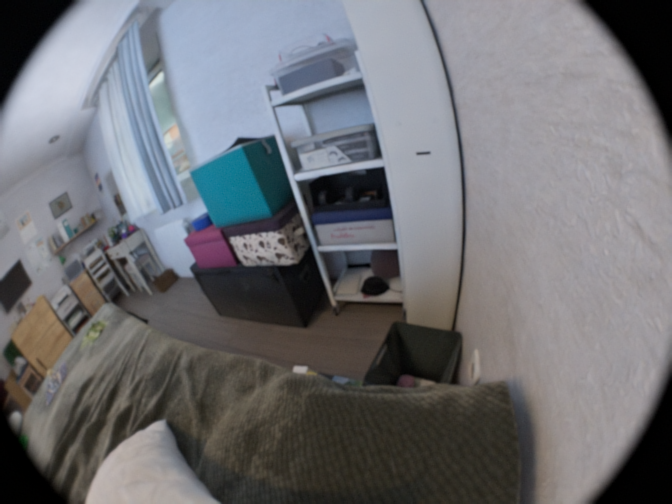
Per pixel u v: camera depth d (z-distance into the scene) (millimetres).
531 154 158
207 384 399
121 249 1854
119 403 344
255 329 1387
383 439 159
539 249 174
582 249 96
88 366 478
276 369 417
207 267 1248
